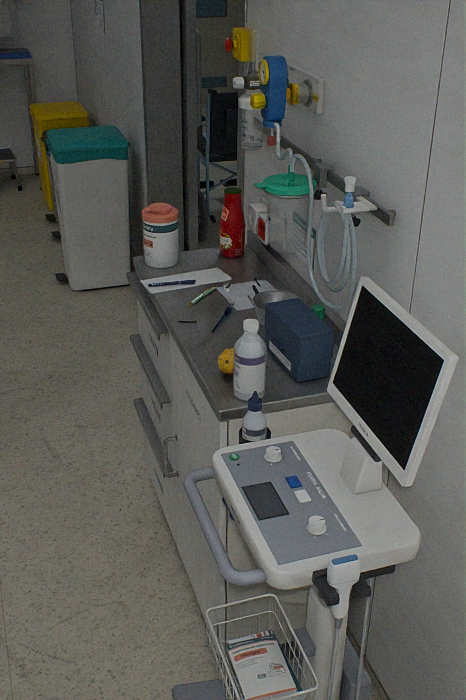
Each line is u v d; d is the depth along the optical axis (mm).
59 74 5972
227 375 1946
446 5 1473
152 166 4057
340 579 1360
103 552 2702
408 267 1739
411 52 1607
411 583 1941
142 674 2286
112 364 3765
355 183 1921
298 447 1699
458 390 1620
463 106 1468
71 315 4188
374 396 1513
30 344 3919
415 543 1457
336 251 2078
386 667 2152
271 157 2424
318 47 2008
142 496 2953
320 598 1719
